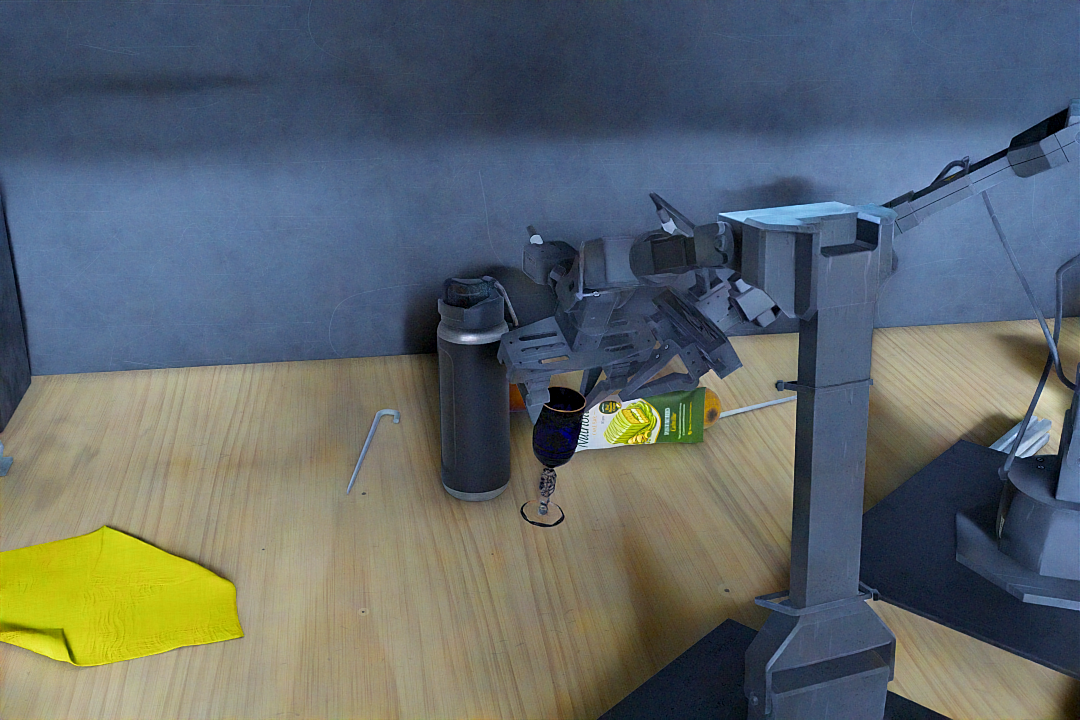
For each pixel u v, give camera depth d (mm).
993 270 1936
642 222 1812
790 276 745
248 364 1792
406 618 1189
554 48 1696
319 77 1660
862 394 764
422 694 1080
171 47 1615
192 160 1674
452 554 1300
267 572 1266
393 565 1279
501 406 1366
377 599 1220
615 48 1709
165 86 1632
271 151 1686
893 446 1545
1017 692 1086
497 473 1391
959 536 1247
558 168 1761
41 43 1587
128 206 1683
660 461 1504
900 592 1167
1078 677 1050
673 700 1015
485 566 1278
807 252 730
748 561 1289
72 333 1736
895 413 1638
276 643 1150
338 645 1148
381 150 1710
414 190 1739
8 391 1601
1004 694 1083
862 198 1854
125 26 1596
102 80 1616
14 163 1638
